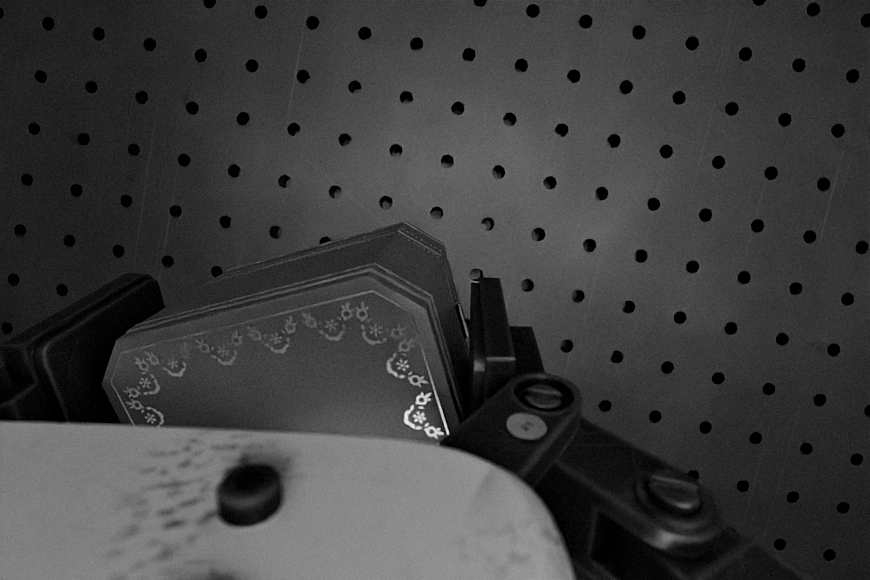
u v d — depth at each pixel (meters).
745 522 0.238
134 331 0.103
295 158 0.231
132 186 0.234
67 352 0.096
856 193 0.225
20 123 0.233
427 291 0.097
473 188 0.229
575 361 0.234
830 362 0.231
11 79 0.231
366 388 0.097
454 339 0.113
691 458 0.236
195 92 0.229
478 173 0.229
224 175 0.232
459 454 0.055
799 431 0.234
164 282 0.237
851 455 0.234
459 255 0.232
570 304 0.232
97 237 0.236
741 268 0.229
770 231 0.227
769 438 0.234
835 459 0.234
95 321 0.103
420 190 0.230
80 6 0.228
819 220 0.226
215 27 0.227
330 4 0.225
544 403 0.075
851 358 0.231
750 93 0.223
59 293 0.240
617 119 0.225
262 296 0.097
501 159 0.228
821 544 0.238
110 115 0.231
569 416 0.071
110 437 0.058
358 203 0.231
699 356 0.232
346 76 0.227
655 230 0.228
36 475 0.051
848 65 0.221
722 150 0.225
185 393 0.102
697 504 0.060
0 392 0.087
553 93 0.225
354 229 0.232
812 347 0.231
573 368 0.234
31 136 0.233
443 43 0.225
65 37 0.229
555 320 0.233
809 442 0.234
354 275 0.094
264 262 0.139
